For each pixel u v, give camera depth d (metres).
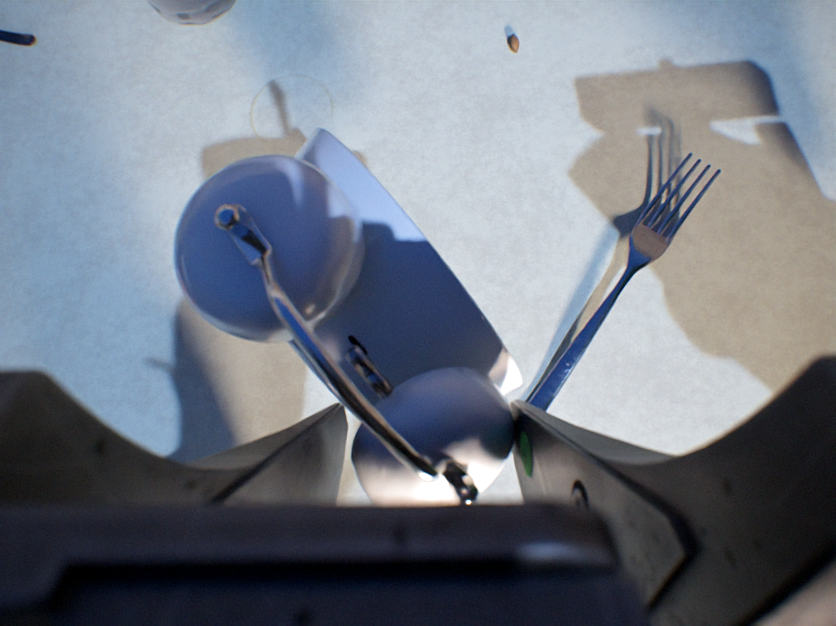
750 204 0.317
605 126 0.332
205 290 0.111
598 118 0.333
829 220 0.312
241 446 0.093
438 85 0.344
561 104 0.336
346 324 0.134
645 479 0.065
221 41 0.359
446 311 0.133
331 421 0.127
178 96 0.353
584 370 0.303
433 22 0.353
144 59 0.360
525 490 0.130
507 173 0.329
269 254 0.106
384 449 0.120
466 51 0.348
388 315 0.133
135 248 0.333
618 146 0.329
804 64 0.333
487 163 0.331
